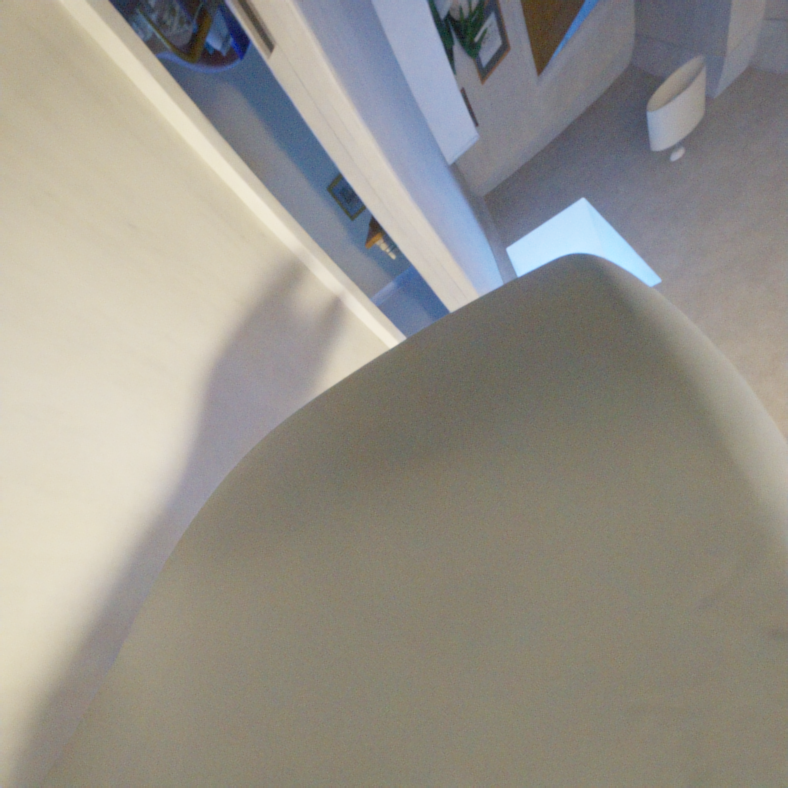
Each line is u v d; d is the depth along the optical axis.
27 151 0.238
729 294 1.568
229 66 2.318
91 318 0.222
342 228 3.128
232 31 1.506
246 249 0.369
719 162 1.946
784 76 1.929
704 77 1.890
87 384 0.207
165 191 0.310
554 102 3.172
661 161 2.241
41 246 0.219
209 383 0.278
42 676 0.154
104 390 0.212
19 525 0.165
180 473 0.235
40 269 0.213
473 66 2.950
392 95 1.603
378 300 3.729
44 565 0.166
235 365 0.307
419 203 1.211
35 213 0.225
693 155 2.093
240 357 0.314
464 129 2.565
